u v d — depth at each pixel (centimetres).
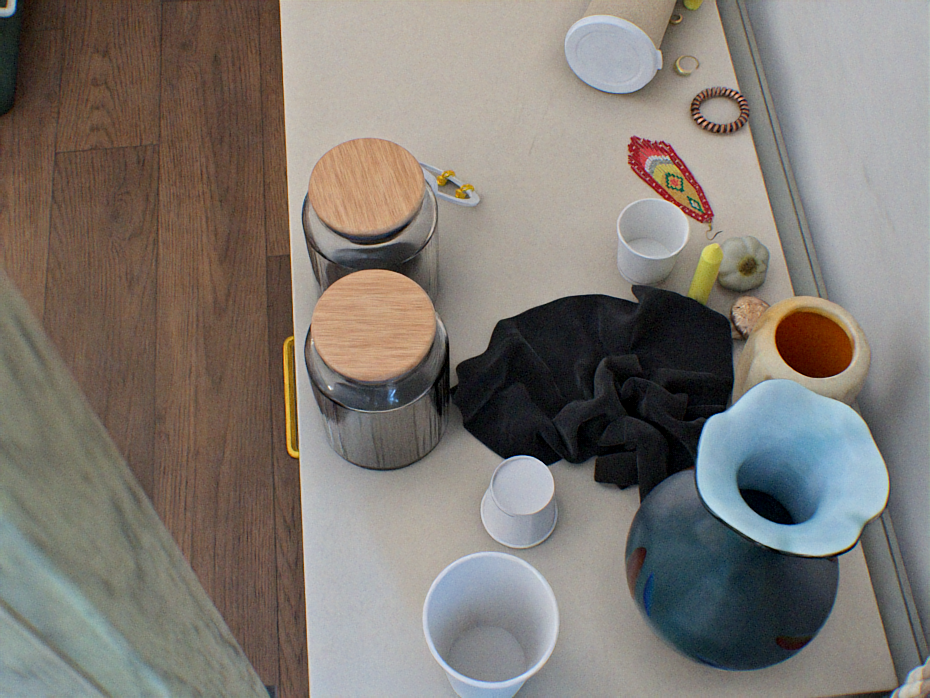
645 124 116.7
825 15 105.3
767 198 112.5
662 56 120.6
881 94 95.1
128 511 28.8
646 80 114.9
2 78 222.8
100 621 25.7
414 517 98.2
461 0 124.4
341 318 89.0
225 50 236.0
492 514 94.9
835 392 88.3
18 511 20.8
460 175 114.1
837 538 70.0
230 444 196.8
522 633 90.7
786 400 74.3
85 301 209.8
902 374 95.8
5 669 27.8
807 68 110.8
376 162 95.6
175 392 201.3
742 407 74.5
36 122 228.2
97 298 210.0
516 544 96.6
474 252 110.1
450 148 115.6
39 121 228.3
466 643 92.5
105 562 26.3
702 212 111.6
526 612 87.4
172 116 228.5
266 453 196.0
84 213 218.4
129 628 27.9
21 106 230.1
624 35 111.5
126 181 221.6
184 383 202.1
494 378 101.3
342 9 124.0
